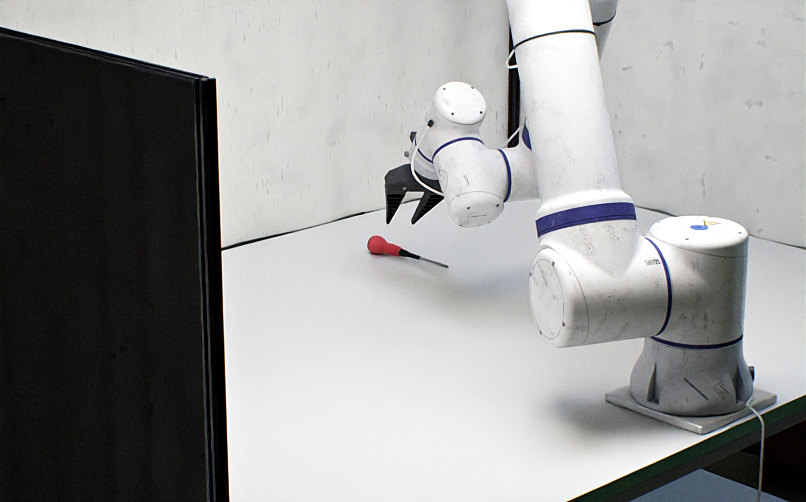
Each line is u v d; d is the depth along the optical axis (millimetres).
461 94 3335
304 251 3763
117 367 2204
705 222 2907
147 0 3515
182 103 2000
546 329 2833
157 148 2052
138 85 2051
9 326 2381
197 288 2049
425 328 3310
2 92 2273
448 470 2709
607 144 2841
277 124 3816
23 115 2255
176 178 2042
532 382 3052
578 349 3203
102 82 2103
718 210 3915
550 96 2837
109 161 2127
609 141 2848
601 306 2766
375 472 2703
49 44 2198
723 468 4634
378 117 4005
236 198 3792
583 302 2755
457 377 3075
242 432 2849
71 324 2256
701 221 2913
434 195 3581
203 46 3636
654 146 4026
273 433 2845
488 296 3483
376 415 2915
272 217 3865
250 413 2923
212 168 2027
